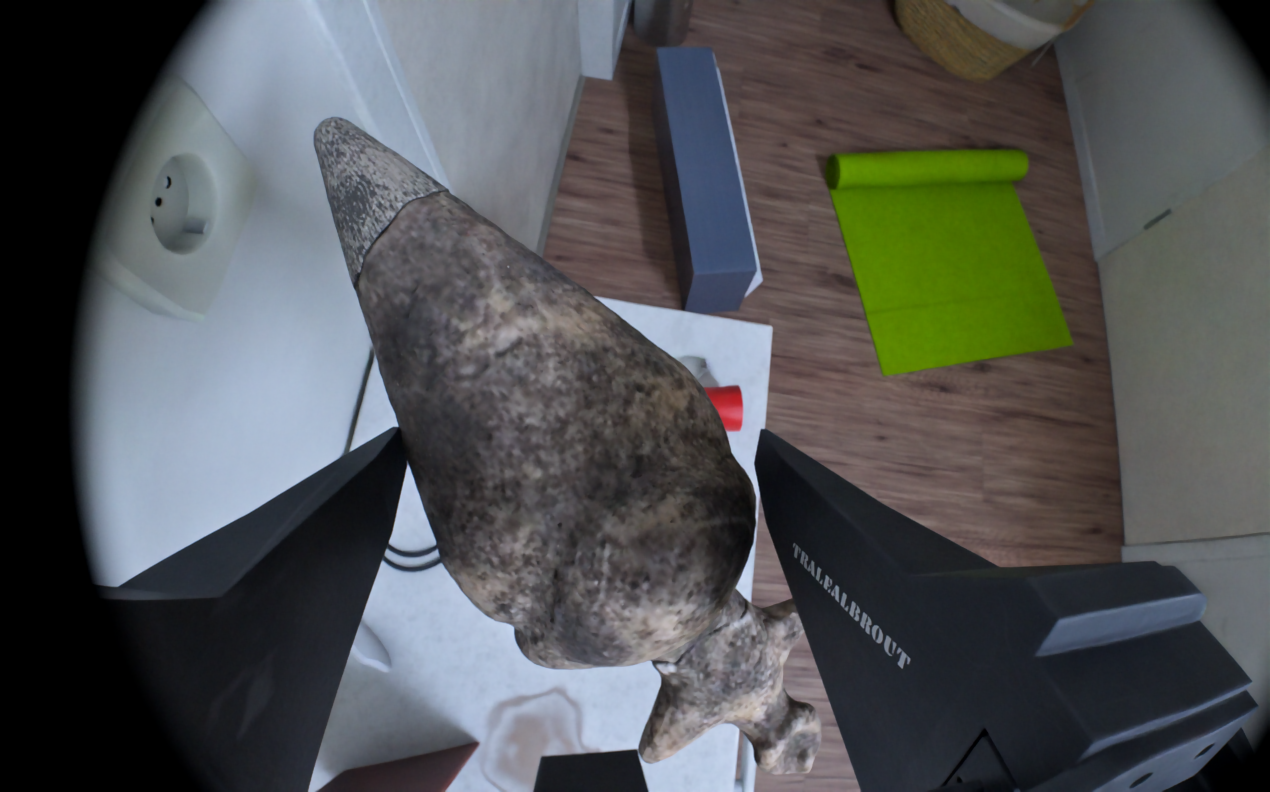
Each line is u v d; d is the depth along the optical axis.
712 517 0.110
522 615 0.113
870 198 1.498
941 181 1.506
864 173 1.424
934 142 1.599
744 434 0.437
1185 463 1.209
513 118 0.947
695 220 1.161
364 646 0.333
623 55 1.501
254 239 0.265
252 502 0.293
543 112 1.148
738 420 0.403
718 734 0.378
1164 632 0.062
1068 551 1.329
